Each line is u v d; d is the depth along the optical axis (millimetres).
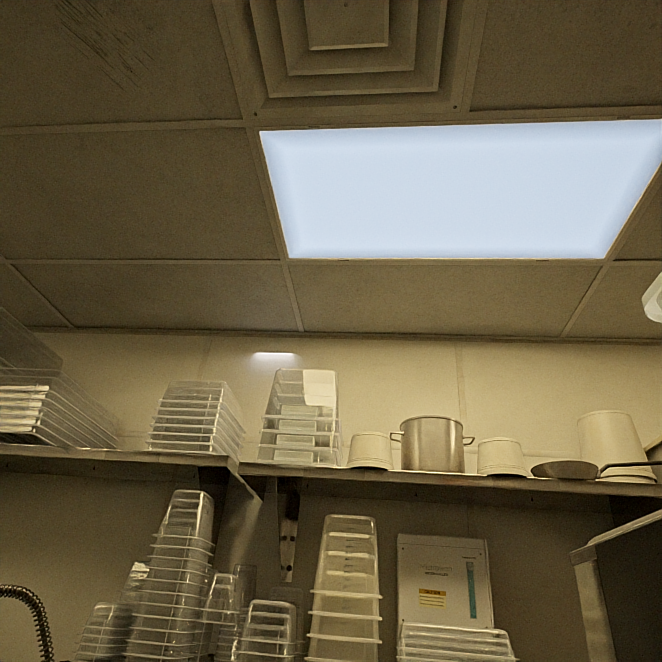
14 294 2236
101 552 1853
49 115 1395
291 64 1178
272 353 2279
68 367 2339
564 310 2001
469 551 1551
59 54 1237
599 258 1710
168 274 2007
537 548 1727
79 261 1967
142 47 1204
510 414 2010
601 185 1442
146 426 2129
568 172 1412
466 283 1901
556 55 1142
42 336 2458
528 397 2044
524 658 1556
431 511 1828
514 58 1156
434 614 1465
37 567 1843
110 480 2007
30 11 1151
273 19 1123
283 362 2246
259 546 1814
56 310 2313
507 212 1562
